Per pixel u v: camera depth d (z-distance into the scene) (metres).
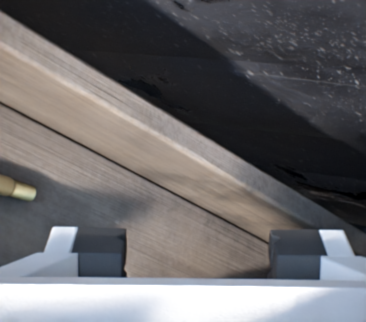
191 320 0.147
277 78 0.484
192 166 0.419
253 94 0.521
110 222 0.420
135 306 0.151
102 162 0.419
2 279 0.161
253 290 0.157
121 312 0.149
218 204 0.463
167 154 0.409
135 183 0.434
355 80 0.455
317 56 0.448
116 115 0.377
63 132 0.402
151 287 0.157
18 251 0.380
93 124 0.389
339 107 0.497
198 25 0.457
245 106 0.547
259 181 0.444
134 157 0.418
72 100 0.369
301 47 0.443
